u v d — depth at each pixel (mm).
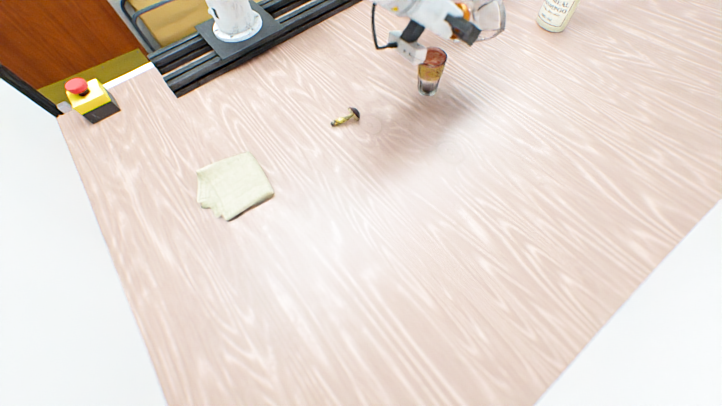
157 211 609
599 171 588
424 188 595
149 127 718
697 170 576
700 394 252
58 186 569
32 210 469
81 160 684
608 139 621
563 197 568
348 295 510
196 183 635
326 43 821
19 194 469
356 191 601
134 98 768
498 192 581
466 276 512
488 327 474
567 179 585
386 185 603
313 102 721
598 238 528
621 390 320
